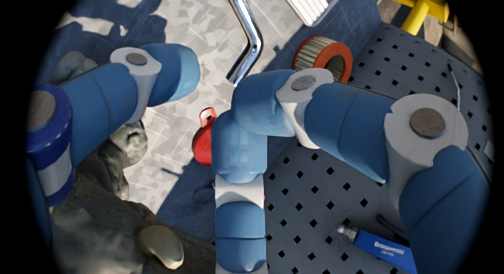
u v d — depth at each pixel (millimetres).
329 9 254
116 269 59
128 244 69
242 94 65
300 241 325
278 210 366
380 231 258
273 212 370
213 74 239
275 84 58
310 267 299
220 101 267
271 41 253
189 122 259
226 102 273
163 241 71
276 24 241
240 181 73
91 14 117
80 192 65
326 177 336
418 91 275
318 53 259
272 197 381
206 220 395
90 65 115
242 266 63
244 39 232
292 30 258
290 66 294
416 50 288
